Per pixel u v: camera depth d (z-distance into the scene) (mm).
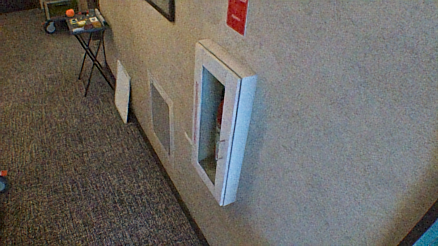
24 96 3216
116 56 3045
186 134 1741
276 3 813
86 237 1980
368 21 582
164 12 1509
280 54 859
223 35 1108
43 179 2336
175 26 1484
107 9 2914
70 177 2379
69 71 3685
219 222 1640
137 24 2076
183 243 2010
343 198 776
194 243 2016
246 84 984
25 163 2451
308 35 743
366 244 734
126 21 2335
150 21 1808
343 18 635
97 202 2215
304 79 800
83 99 3230
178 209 2225
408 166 582
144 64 2162
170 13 1443
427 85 508
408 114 557
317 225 900
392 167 619
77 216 2103
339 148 749
